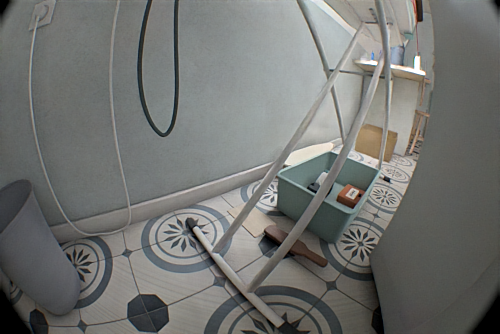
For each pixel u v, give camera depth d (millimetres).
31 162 208
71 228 321
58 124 261
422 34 1593
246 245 474
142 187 488
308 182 769
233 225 428
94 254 320
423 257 166
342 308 267
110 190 415
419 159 247
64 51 209
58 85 231
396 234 273
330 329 220
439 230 151
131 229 459
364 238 479
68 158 303
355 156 1197
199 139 576
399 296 175
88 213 372
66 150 295
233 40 524
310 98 917
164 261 381
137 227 473
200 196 640
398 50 849
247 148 733
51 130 248
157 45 383
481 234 58
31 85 162
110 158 396
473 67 81
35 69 157
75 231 332
